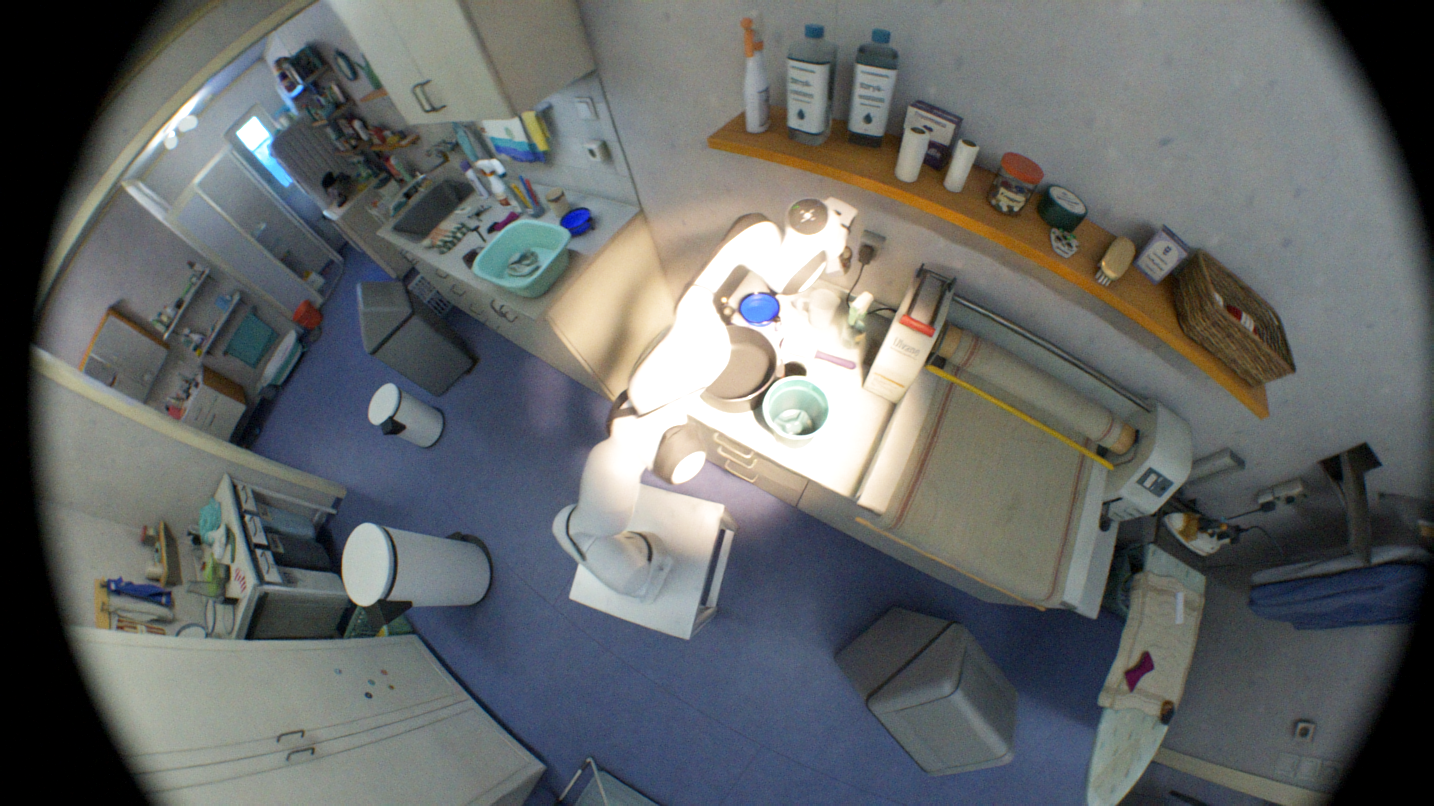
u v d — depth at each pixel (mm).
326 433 2141
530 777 1121
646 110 930
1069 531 782
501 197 1410
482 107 728
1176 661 599
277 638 1035
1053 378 834
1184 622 640
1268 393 460
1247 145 234
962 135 601
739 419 1090
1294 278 285
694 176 1098
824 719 1356
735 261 681
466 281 1302
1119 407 823
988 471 871
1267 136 195
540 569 1700
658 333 1942
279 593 984
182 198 1015
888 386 1008
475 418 2071
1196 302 404
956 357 911
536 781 1230
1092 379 824
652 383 589
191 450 851
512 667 1497
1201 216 383
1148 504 712
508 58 620
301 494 1587
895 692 838
